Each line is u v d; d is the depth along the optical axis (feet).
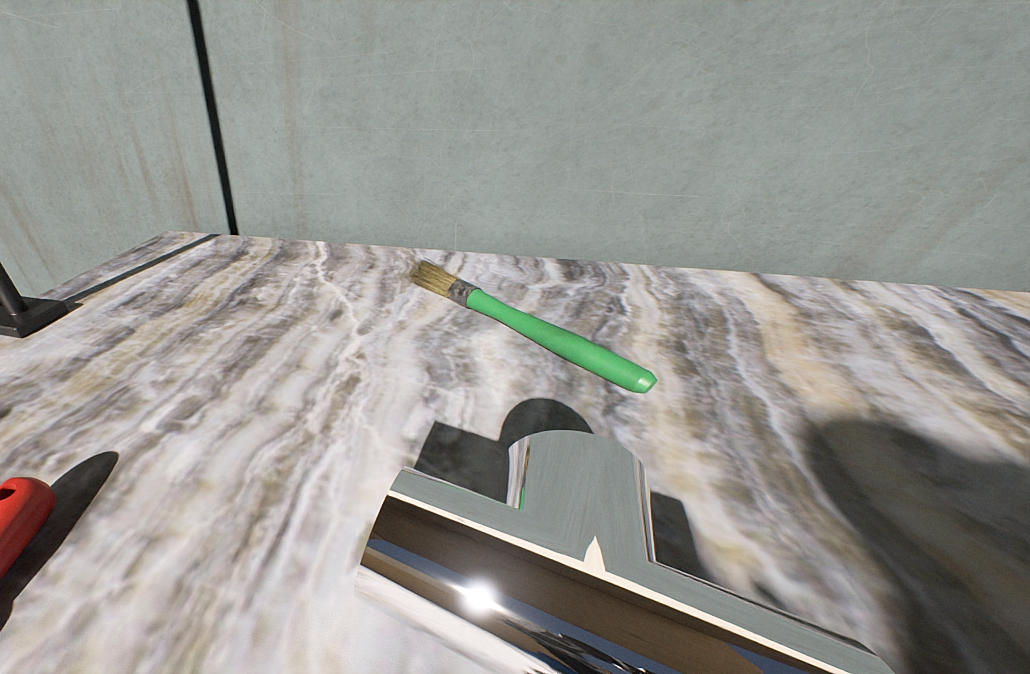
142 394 0.947
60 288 1.465
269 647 0.516
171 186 1.994
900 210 1.308
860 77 1.152
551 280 1.411
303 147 1.701
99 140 1.944
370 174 1.695
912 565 0.579
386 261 1.599
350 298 1.336
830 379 0.927
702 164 1.373
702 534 0.626
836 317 1.154
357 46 1.431
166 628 0.537
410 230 1.800
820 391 0.893
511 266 1.524
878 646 0.499
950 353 0.997
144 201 2.094
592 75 1.307
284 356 1.063
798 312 1.183
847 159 1.267
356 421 0.853
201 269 1.580
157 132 1.838
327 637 0.523
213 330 1.185
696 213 1.466
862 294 1.265
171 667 0.501
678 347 1.050
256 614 0.548
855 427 0.802
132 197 2.099
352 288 1.399
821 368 0.961
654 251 1.582
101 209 2.205
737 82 1.227
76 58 1.728
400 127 1.554
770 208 1.397
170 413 0.889
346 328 1.175
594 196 1.521
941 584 0.557
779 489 0.689
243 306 1.308
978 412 0.827
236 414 0.881
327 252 1.700
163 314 1.277
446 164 1.591
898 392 0.884
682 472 0.723
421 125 1.530
